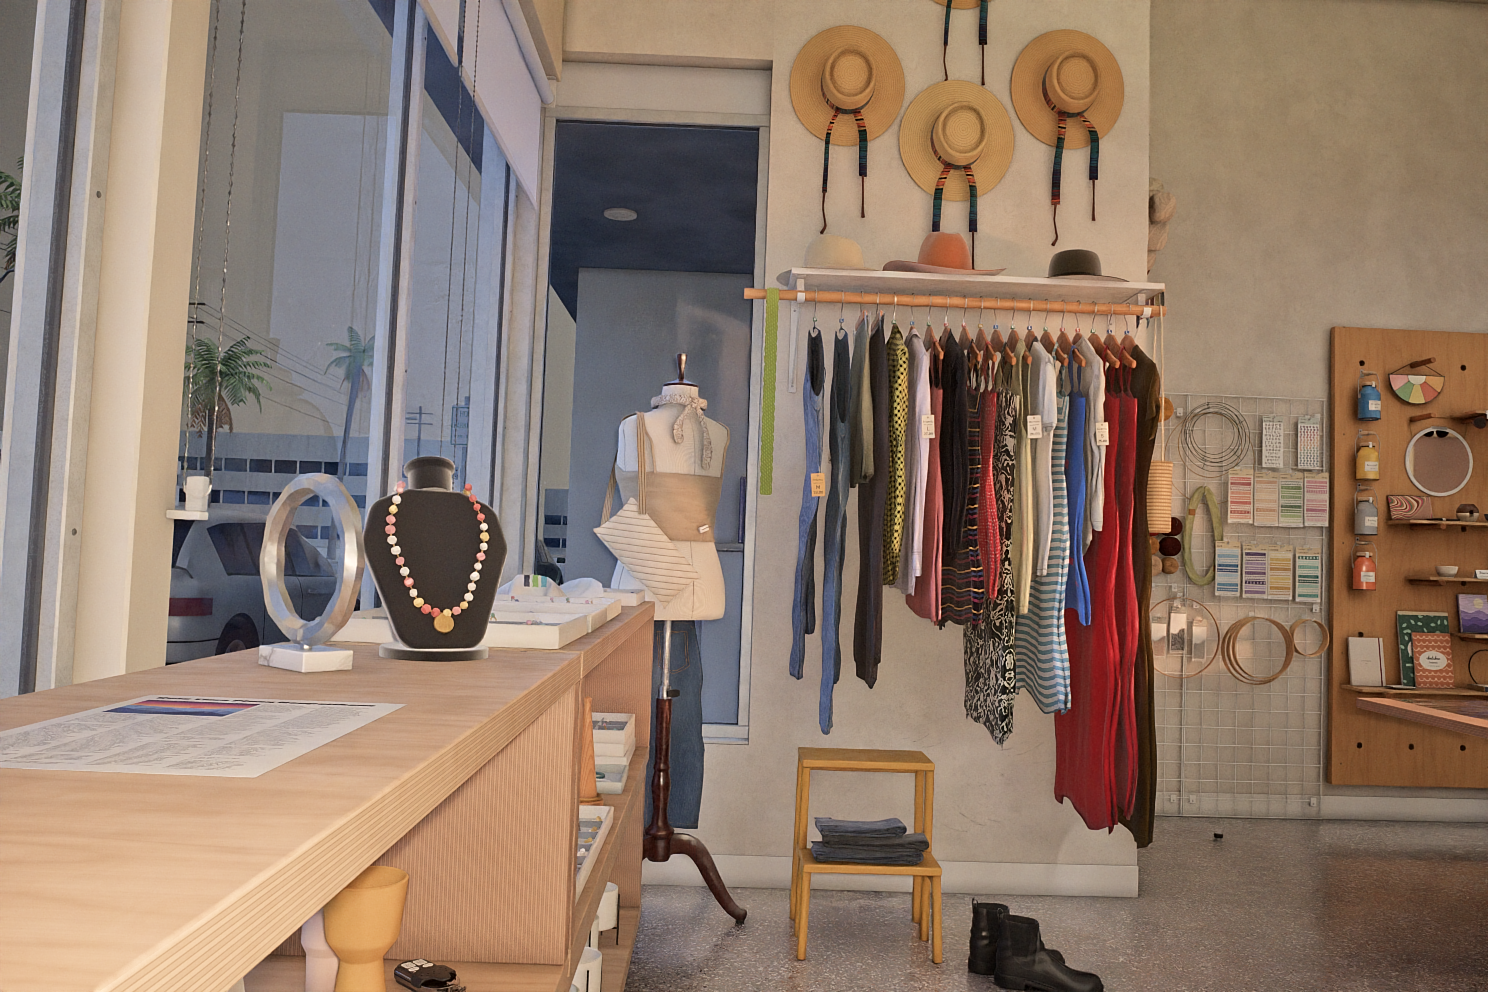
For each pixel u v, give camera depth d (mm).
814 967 2846
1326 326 4883
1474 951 3108
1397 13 4972
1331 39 4957
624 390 5983
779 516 3585
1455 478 4796
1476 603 4751
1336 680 4741
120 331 1241
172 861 443
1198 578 4761
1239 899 3552
